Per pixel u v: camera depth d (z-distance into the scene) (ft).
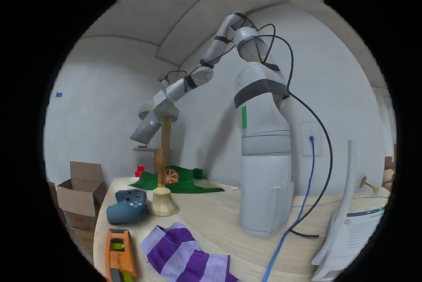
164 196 0.704
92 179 1.416
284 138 0.486
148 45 2.691
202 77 1.252
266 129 0.493
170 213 0.663
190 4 1.283
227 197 1.113
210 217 0.696
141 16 1.069
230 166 1.744
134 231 0.360
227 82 1.907
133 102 2.708
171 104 1.417
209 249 0.364
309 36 0.702
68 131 0.824
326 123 0.825
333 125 0.760
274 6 0.869
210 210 0.810
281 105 0.649
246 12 1.417
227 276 0.177
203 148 2.249
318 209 0.528
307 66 0.902
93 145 1.686
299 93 1.046
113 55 1.665
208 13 1.519
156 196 0.683
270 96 0.471
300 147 1.052
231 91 1.827
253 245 0.376
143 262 0.174
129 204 0.475
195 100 2.631
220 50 1.085
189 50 3.134
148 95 3.095
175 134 3.297
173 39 2.421
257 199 0.481
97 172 1.600
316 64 0.797
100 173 1.671
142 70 2.783
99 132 1.859
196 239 0.437
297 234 0.350
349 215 0.178
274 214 0.418
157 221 0.544
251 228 0.474
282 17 0.893
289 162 0.493
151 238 0.254
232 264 0.260
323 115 0.848
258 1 0.874
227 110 1.866
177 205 0.804
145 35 2.168
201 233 0.497
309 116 0.976
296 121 1.094
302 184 0.986
